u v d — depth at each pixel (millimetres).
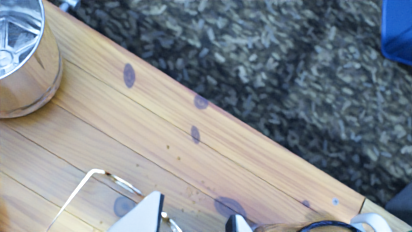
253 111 1414
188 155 405
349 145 1469
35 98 344
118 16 1382
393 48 1546
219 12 1477
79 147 382
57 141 379
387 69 1591
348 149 1464
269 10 1529
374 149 1487
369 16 1635
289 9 1550
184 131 410
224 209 400
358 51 1578
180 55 1401
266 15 1521
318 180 431
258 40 1487
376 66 1580
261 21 1510
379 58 1595
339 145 1460
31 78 308
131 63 414
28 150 371
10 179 361
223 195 403
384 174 1472
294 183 424
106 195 378
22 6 350
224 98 1400
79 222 366
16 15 361
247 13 1504
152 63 1369
